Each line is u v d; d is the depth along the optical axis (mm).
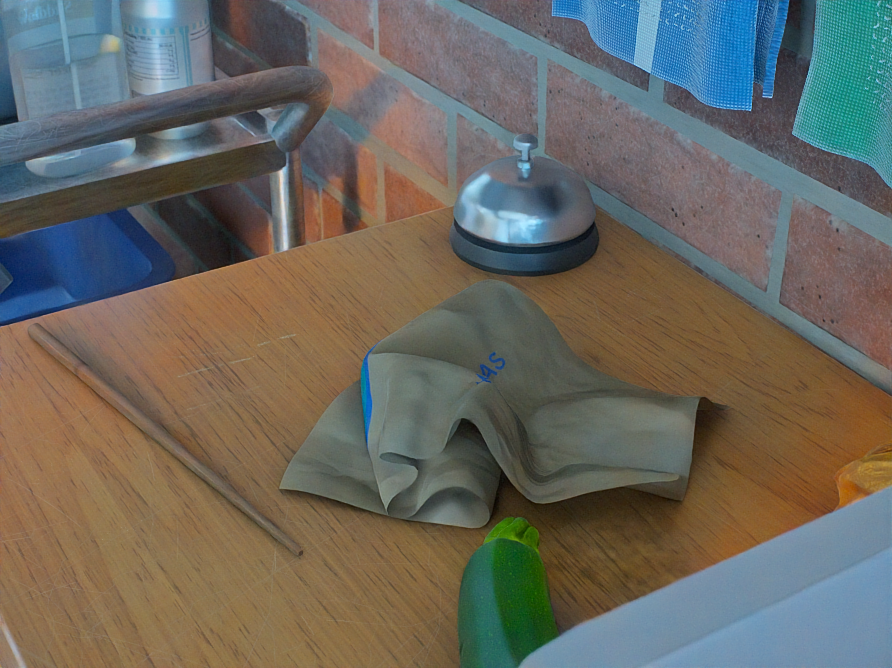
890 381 739
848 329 751
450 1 1016
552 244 830
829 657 392
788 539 394
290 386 737
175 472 676
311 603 598
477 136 1029
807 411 715
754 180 786
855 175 720
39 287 1606
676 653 358
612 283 827
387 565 618
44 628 586
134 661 570
